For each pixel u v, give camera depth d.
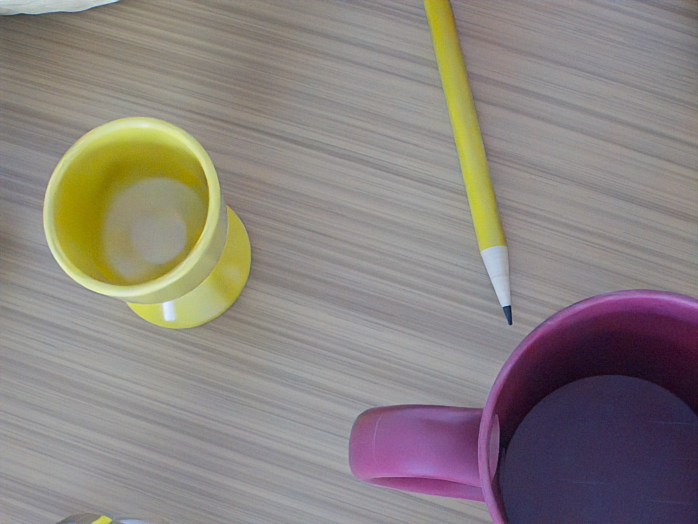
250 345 0.403
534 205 0.408
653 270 0.405
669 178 0.409
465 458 0.312
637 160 0.410
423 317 0.404
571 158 0.410
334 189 0.409
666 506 0.393
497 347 0.403
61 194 0.349
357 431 0.326
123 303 0.405
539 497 0.393
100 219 0.372
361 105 0.412
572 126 0.411
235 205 0.408
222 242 0.362
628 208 0.408
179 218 0.376
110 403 0.401
